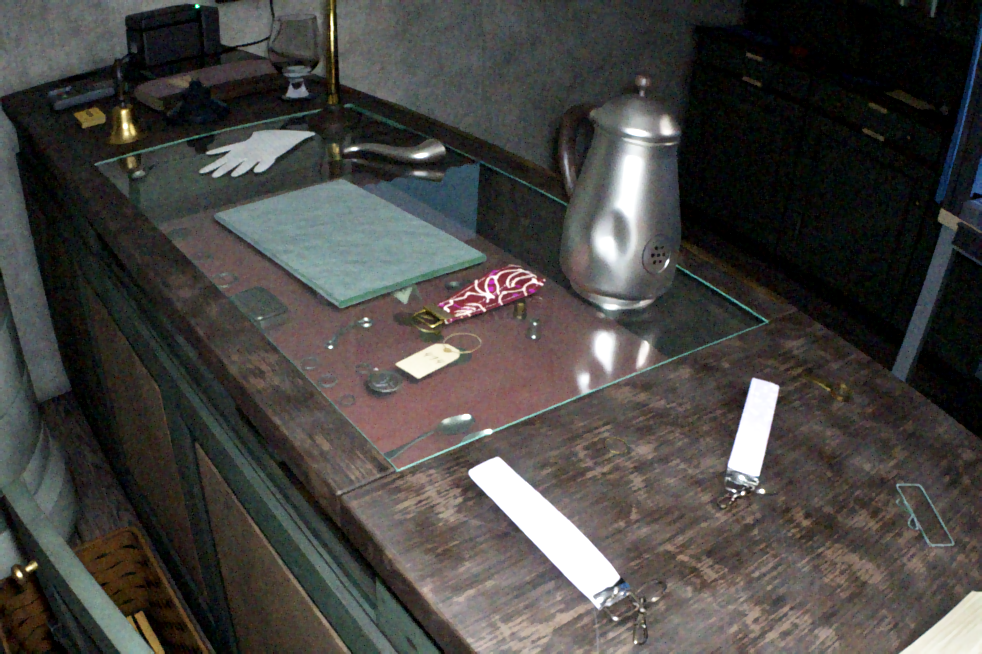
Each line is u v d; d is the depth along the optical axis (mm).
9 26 1430
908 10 1849
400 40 2027
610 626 495
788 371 704
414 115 1207
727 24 2596
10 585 1425
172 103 1249
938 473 609
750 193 2708
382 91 2116
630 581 521
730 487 587
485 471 574
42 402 2165
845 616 499
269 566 903
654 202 682
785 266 2787
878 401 679
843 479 598
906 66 2181
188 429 1018
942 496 588
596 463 601
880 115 2079
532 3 2146
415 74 2131
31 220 1718
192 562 1364
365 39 1971
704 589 516
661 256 717
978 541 551
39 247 1775
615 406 652
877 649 479
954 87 2055
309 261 807
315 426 626
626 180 673
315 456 601
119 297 1086
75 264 1326
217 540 1101
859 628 492
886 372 717
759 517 565
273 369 680
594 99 2538
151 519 1585
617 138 653
